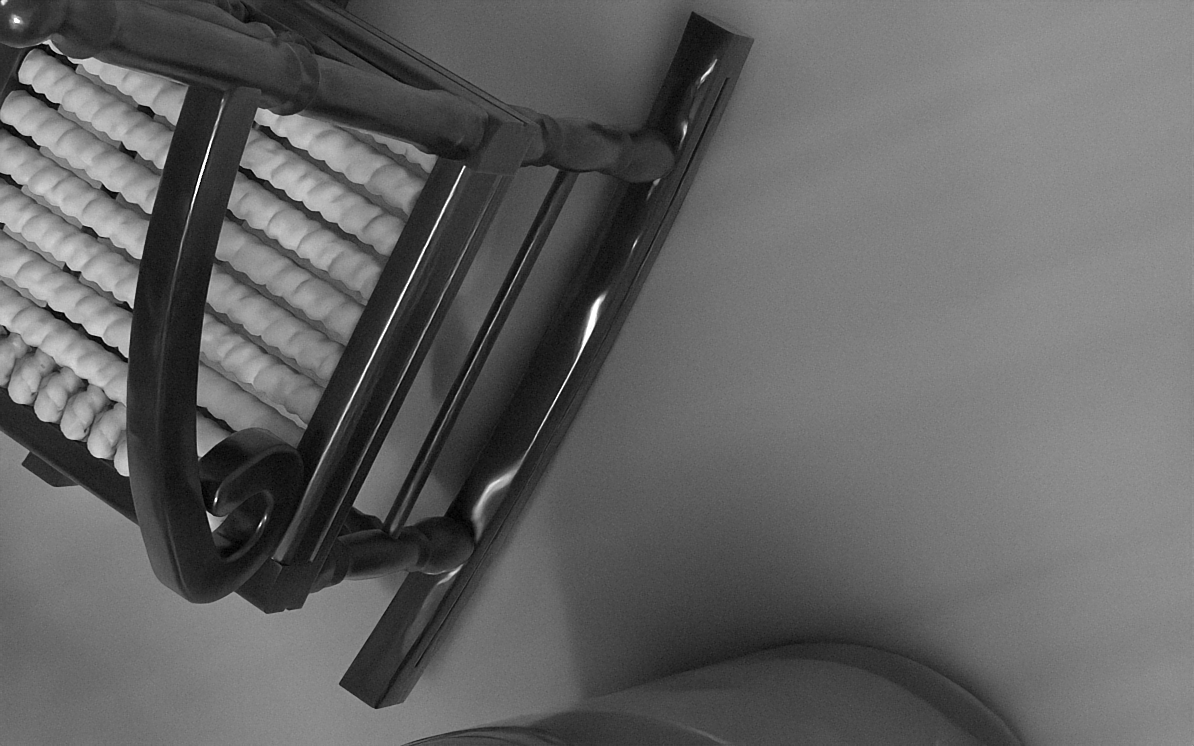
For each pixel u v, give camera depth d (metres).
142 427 0.182
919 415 0.227
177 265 0.173
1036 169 0.224
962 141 0.226
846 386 0.230
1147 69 0.220
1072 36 0.223
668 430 0.235
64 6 0.149
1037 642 0.224
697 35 0.226
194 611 0.253
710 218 0.234
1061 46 0.223
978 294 0.225
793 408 0.231
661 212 0.231
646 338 0.236
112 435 0.210
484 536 0.234
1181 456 0.219
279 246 0.250
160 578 0.196
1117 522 0.221
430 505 0.244
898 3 0.228
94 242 0.212
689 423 0.235
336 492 0.205
